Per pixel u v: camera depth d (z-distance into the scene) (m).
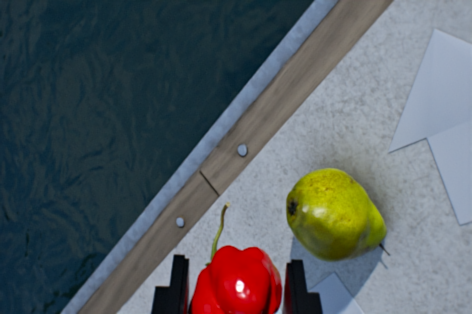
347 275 0.554
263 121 1.293
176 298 0.241
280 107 1.269
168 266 0.638
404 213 0.518
